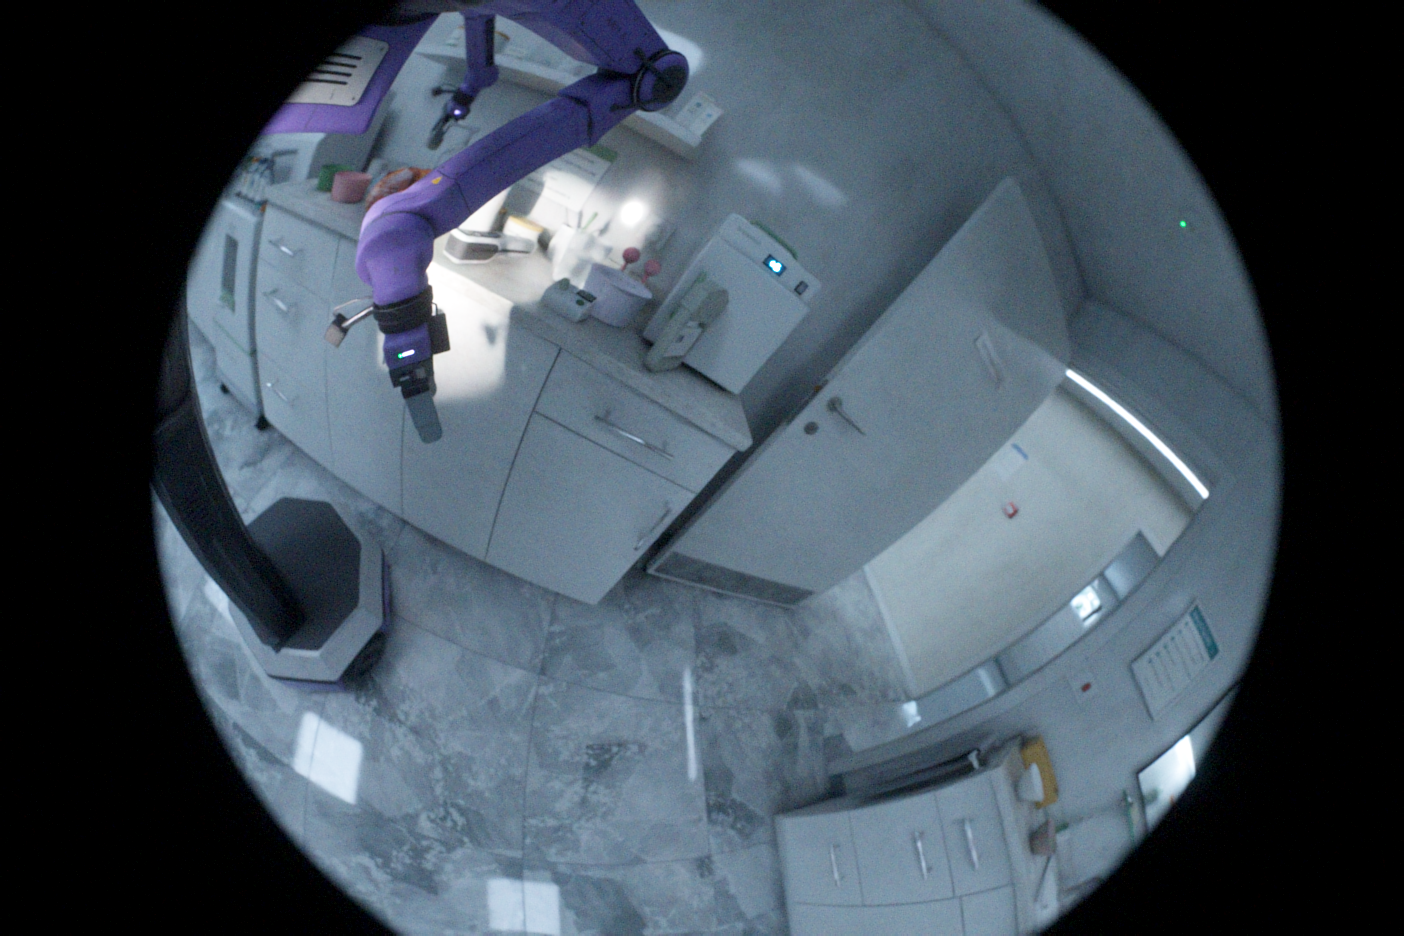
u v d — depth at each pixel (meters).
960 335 0.856
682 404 0.602
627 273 0.840
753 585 1.596
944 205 0.744
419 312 0.218
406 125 0.369
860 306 0.989
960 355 0.905
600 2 0.073
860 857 0.476
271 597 0.197
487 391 0.559
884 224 0.811
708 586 1.544
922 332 0.845
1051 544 1.544
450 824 0.324
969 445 1.189
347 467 0.609
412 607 0.683
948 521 2.380
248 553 0.147
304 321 0.340
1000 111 0.440
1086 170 0.347
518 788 0.527
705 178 0.725
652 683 1.051
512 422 0.608
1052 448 1.753
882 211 0.782
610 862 0.472
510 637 0.854
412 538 0.811
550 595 1.055
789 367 1.118
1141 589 0.448
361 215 0.291
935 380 0.961
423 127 0.406
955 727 0.814
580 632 1.031
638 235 0.787
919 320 0.819
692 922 0.364
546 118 0.184
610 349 0.556
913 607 2.305
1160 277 0.331
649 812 0.667
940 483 1.316
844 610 2.193
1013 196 0.534
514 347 0.516
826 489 1.219
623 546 0.857
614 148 0.637
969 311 0.802
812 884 0.483
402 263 0.171
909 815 0.487
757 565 1.482
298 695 0.241
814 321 1.019
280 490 0.463
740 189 0.751
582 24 0.090
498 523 0.778
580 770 0.674
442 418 0.577
